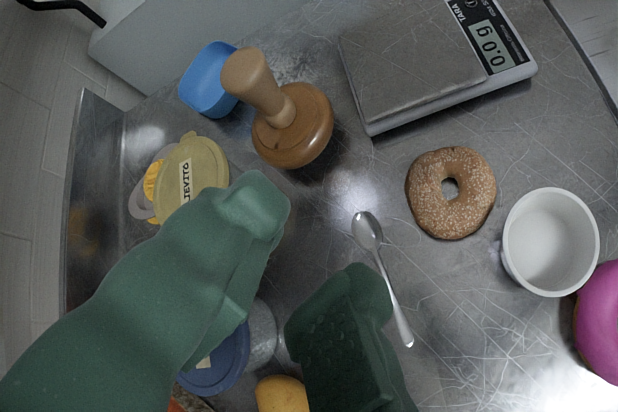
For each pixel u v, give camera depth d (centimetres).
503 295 27.2
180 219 6.1
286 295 35.5
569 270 24.7
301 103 35.2
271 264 37.2
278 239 8.3
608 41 28.9
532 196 24.4
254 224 7.5
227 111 43.6
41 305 34.5
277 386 28.8
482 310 27.6
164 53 53.3
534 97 30.2
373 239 33.3
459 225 28.2
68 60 48.1
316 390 7.9
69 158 43.8
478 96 32.7
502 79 29.8
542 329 25.0
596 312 20.7
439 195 29.8
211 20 49.9
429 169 30.5
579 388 22.0
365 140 36.6
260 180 7.9
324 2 44.6
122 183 51.8
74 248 40.1
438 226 28.9
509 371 25.2
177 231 5.8
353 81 34.9
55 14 46.4
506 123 30.8
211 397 35.7
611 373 18.9
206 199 7.4
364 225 34.0
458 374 26.9
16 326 30.3
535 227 26.9
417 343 29.1
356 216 34.1
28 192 36.9
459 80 30.3
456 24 31.9
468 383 26.3
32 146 38.9
